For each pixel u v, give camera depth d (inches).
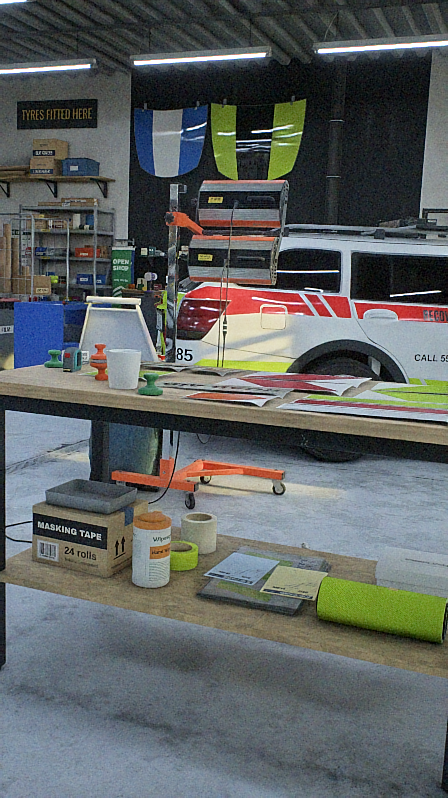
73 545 87.74
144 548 83.43
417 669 70.16
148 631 100.22
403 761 75.28
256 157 386.06
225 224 156.60
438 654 71.91
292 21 314.95
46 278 342.94
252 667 92.13
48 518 88.74
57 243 439.03
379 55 362.55
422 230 204.26
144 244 419.37
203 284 194.10
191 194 405.85
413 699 86.56
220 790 69.92
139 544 83.63
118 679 88.16
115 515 86.96
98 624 101.60
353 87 369.06
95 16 319.08
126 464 159.80
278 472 163.60
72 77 422.37
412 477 185.21
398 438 66.47
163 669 90.80
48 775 70.99
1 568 87.20
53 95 428.00
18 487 162.93
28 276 333.90
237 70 388.51
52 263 441.90
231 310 188.26
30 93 433.10
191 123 397.35
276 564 90.70
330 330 189.76
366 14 311.23
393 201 369.02
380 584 83.45
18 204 445.15
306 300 189.81
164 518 84.47
